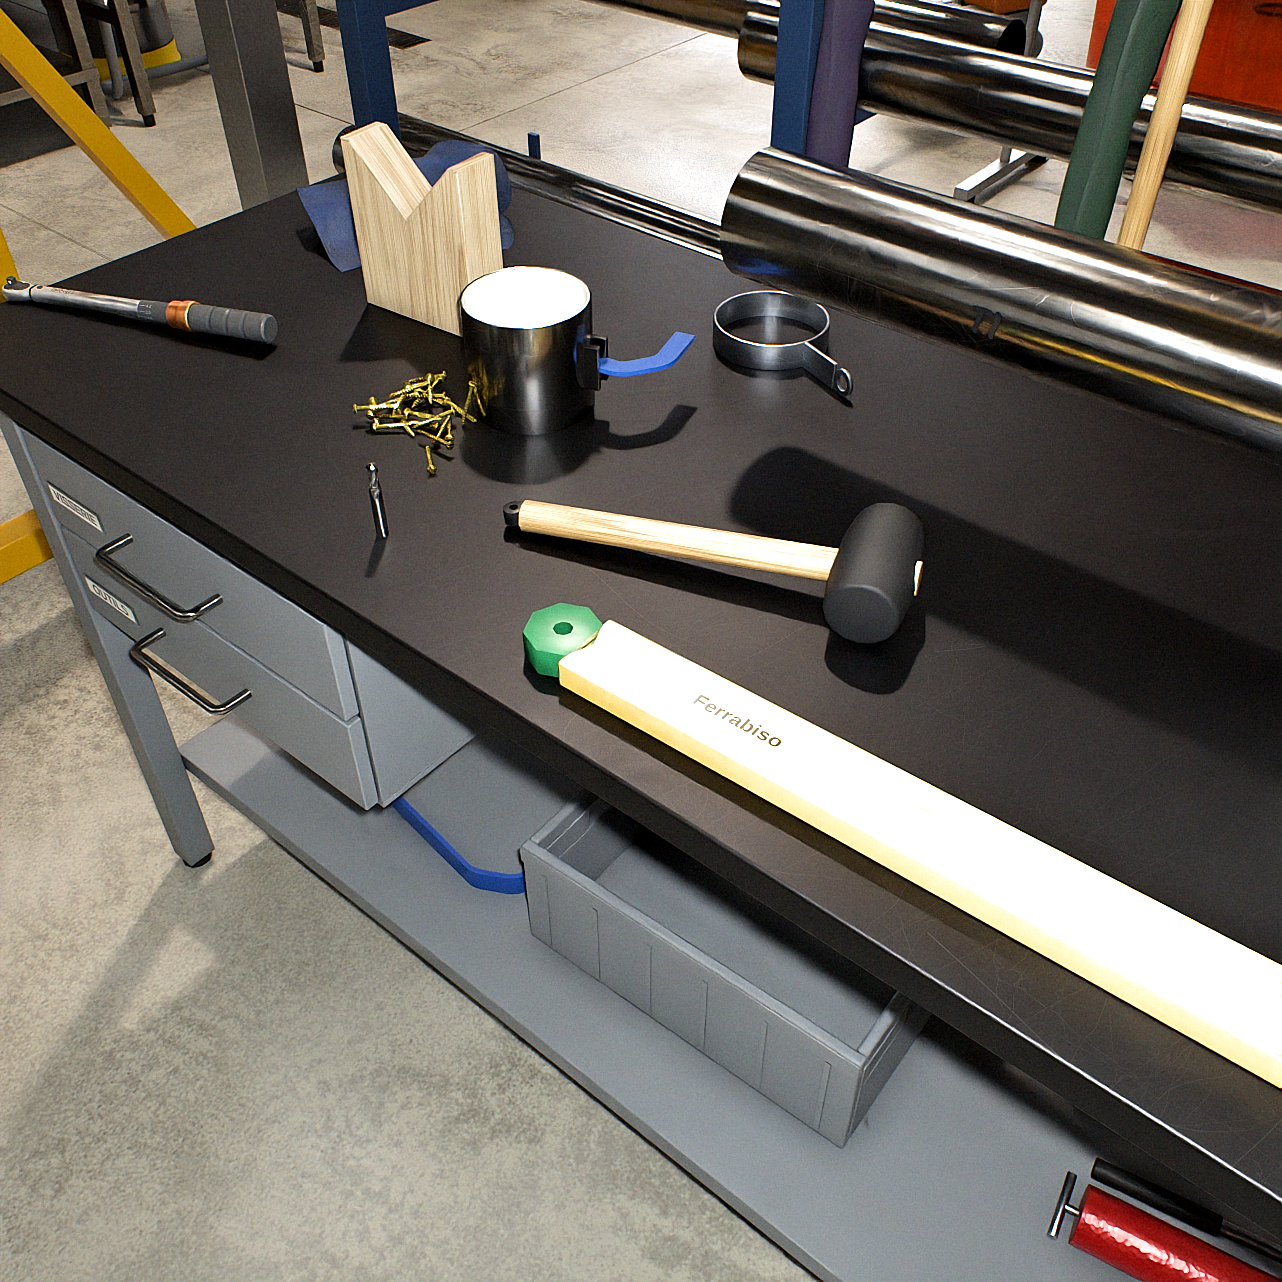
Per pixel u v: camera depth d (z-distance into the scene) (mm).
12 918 1646
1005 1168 1192
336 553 932
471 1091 1462
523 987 1338
